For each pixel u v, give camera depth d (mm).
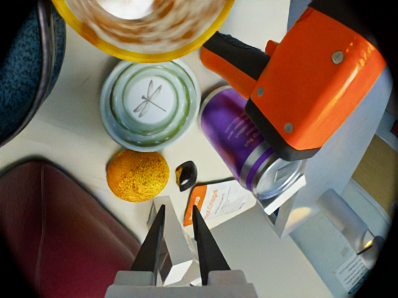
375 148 1840
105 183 227
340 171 639
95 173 212
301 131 89
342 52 68
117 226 248
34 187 144
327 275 1142
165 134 204
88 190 222
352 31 61
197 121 229
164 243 259
